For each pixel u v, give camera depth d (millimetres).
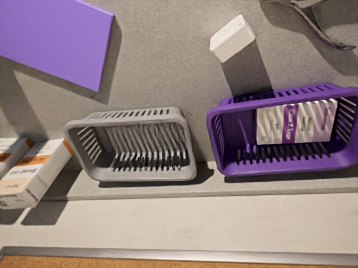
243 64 433
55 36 435
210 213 488
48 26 426
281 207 467
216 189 511
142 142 573
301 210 453
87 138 539
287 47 406
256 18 386
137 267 419
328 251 387
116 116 493
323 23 378
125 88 493
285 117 449
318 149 523
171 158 564
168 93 488
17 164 556
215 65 440
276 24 387
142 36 426
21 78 511
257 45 410
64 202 599
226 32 359
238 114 494
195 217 488
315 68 421
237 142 537
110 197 568
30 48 456
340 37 387
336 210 439
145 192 546
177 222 487
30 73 501
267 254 387
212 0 378
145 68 461
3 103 559
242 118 498
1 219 597
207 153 571
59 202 603
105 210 551
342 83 430
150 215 514
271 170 475
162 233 474
